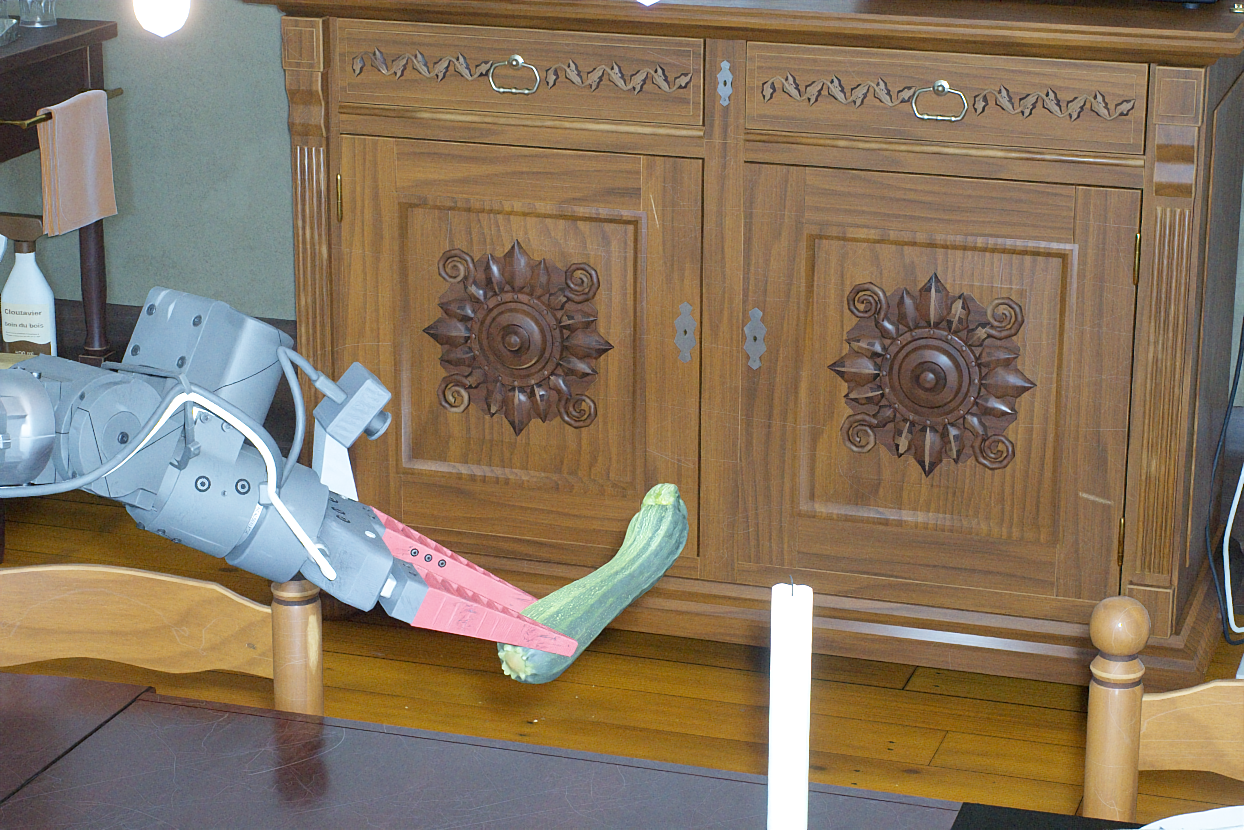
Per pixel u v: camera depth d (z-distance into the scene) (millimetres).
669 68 3917
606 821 1844
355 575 1457
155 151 4776
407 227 4113
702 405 4044
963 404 3906
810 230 3915
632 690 4084
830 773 3810
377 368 4181
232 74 4695
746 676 4137
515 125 4016
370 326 4166
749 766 3830
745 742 3908
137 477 1403
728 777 1912
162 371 1415
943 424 3922
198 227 4789
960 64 3792
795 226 3924
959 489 3954
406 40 4026
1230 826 1788
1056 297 3845
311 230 4148
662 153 3962
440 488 4201
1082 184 3799
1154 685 3904
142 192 4804
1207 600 4095
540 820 1845
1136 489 3880
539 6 3894
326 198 4127
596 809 1862
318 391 4209
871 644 4017
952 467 3948
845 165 3886
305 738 1971
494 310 4093
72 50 4580
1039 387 3883
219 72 4701
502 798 1878
